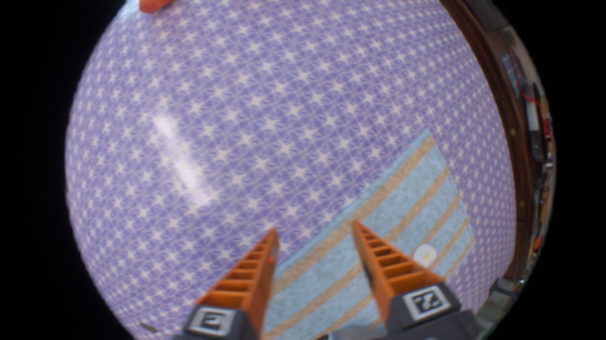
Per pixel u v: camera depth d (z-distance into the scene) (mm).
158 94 237
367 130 312
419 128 337
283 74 280
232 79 263
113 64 206
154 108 236
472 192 383
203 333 69
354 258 307
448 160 358
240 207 270
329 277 298
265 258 145
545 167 494
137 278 225
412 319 70
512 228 475
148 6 181
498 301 941
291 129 284
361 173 310
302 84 287
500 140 422
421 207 336
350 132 305
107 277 202
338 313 304
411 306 78
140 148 232
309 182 292
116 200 221
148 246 235
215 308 89
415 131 335
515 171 527
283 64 280
